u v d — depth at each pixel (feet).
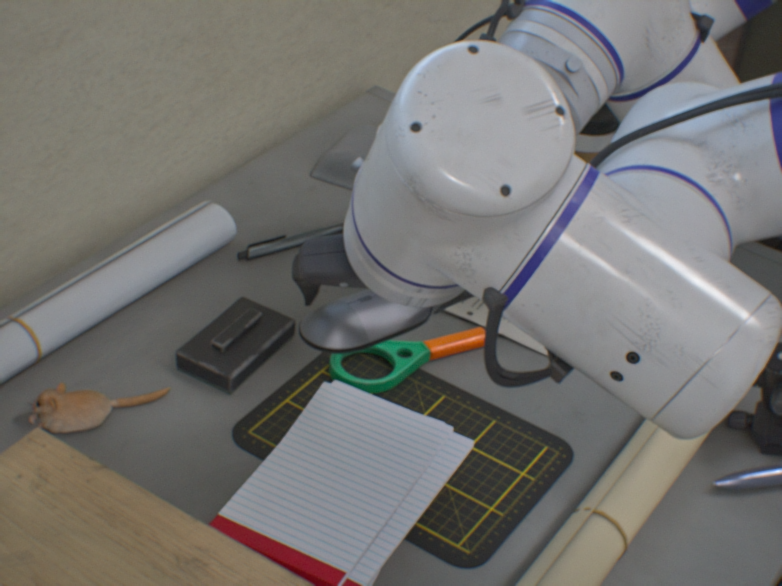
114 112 4.171
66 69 3.922
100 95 4.087
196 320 4.057
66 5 3.820
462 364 4.000
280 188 4.678
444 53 2.404
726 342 2.462
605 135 4.544
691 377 2.473
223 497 3.486
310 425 3.583
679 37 3.605
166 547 3.177
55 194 4.096
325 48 5.010
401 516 3.375
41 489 3.290
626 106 3.721
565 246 2.462
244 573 3.134
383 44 5.344
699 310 2.465
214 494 3.492
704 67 3.671
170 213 4.498
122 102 4.184
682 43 3.614
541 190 2.374
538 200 2.380
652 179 2.663
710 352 2.459
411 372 3.930
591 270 2.462
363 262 2.823
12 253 4.041
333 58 5.082
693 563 3.444
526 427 3.791
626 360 2.495
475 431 3.760
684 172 2.699
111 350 3.913
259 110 4.815
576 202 2.480
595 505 3.386
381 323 3.342
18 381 3.773
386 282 2.813
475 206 2.348
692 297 2.469
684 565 3.436
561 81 3.432
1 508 3.230
